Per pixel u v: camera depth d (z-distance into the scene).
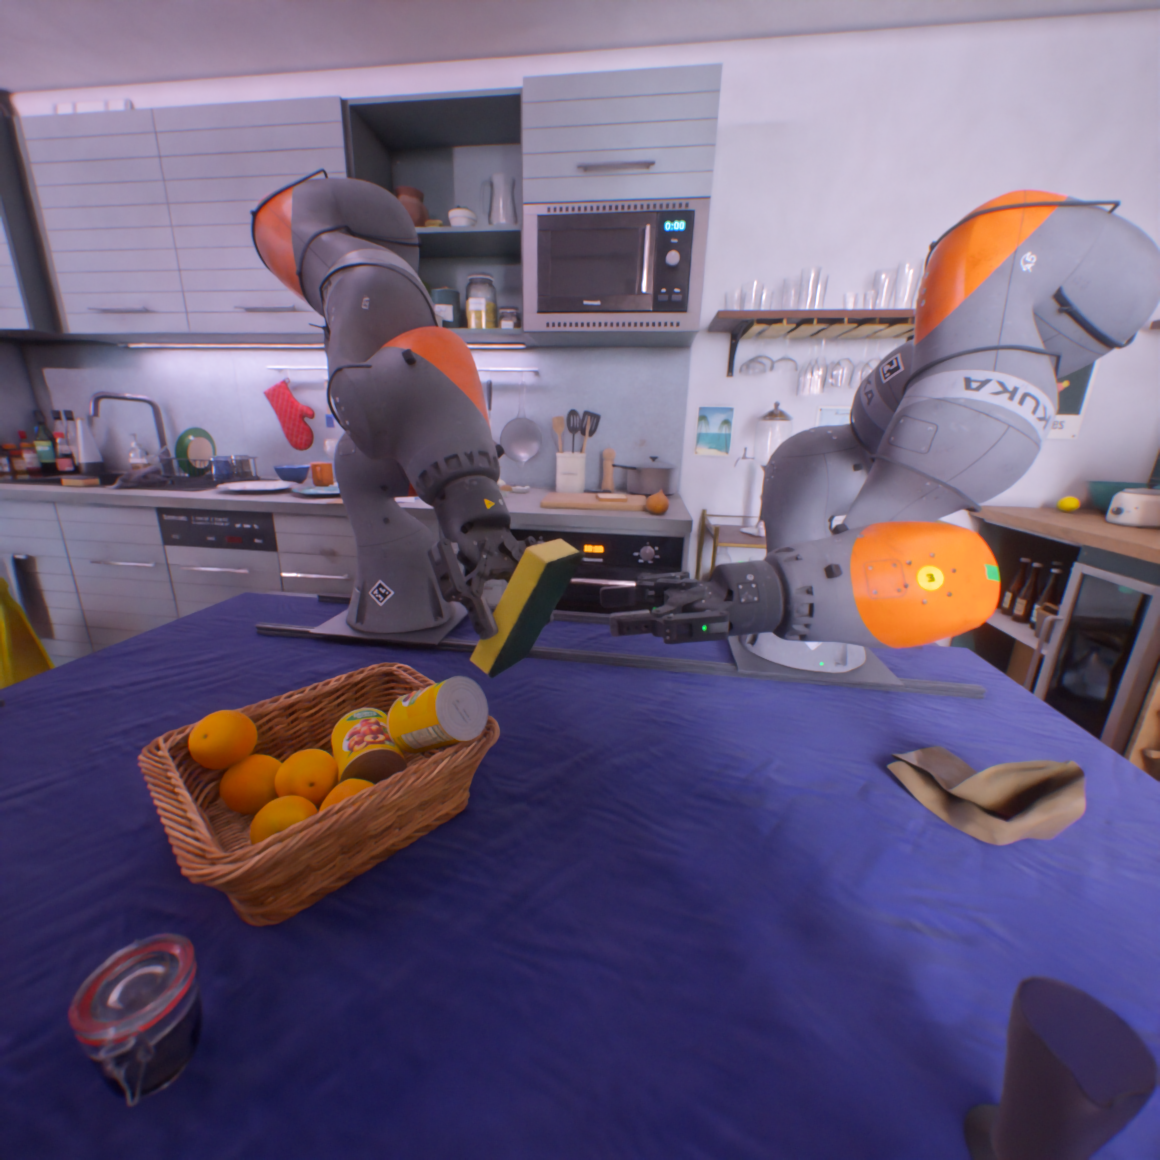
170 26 1.740
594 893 0.519
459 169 1.963
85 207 1.895
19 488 1.880
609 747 0.758
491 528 0.553
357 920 0.485
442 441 0.527
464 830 0.596
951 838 0.601
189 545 1.835
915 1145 0.340
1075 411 1.900
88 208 1.894
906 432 0.529
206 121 1.756
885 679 0.931
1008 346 0.492
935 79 1.700
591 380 2.108
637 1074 0.374
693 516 2.208
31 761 0.698
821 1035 0.401
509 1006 0.416
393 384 0.526
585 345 2.046
